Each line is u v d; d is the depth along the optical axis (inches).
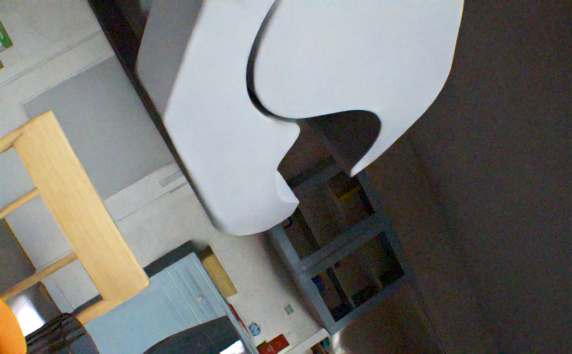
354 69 3.29
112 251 27.84
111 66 97.96
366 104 3.90
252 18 2.25
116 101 98.78
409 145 119.43
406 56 3.59
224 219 4.16
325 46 2.83
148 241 101.93
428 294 123.20
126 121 99.69
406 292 186.28
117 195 99.42
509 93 76.64
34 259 94.75
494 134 86.36
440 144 106.28
